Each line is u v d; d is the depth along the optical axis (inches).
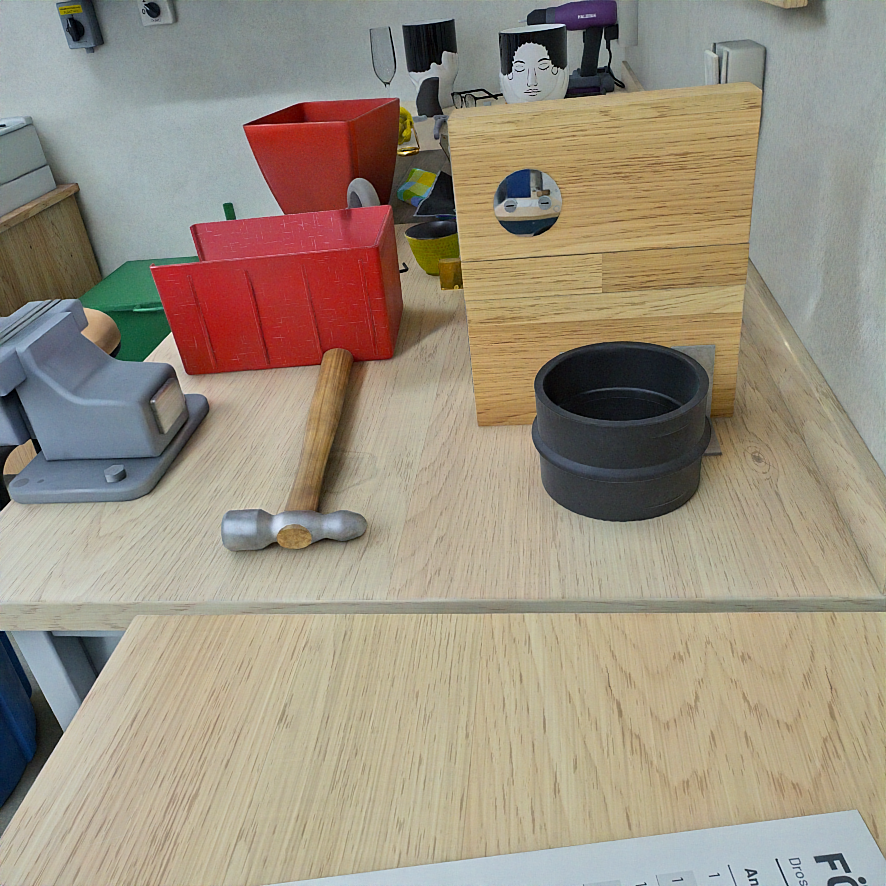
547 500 24.43
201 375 34.75
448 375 32.27
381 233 32.72
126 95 98.80
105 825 14.02
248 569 23.12
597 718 14.85
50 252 99.72
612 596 20.65
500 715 15.14
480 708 15.33
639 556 21.83
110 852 13.57
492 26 90.67
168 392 28.45
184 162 102.40
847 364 23.03
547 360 26.90
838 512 22.52
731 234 24.10
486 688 15.72
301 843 13.35
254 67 95.57
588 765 14.03
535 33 63.55
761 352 30.68
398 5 90.55
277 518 23.39
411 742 14.83
